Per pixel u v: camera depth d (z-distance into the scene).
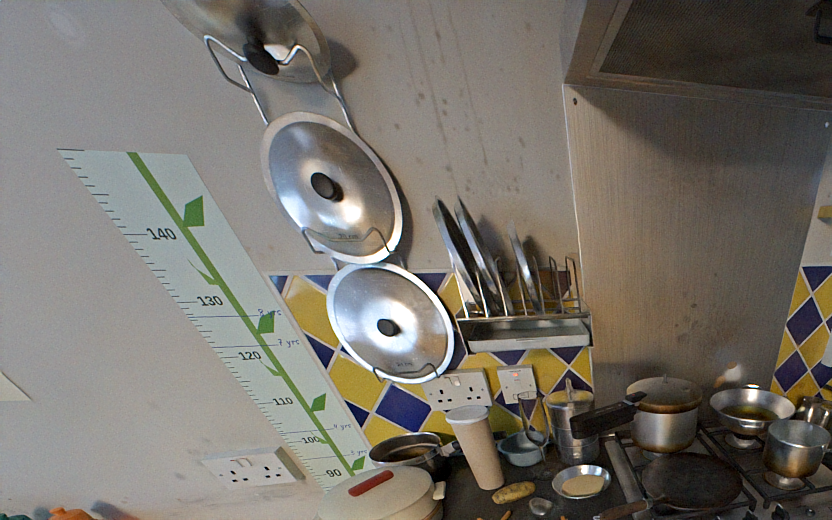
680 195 0.745
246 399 0.764
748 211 0.798
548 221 0.719
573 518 0.759
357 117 0.570
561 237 0.741
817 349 1.084
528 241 0.730
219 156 0.556
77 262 0.583
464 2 0.531
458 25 0.542
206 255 0.617
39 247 0.563
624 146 0.673
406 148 0.605
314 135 0.553
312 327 0.714
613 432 1.063
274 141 0.549
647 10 0.411
